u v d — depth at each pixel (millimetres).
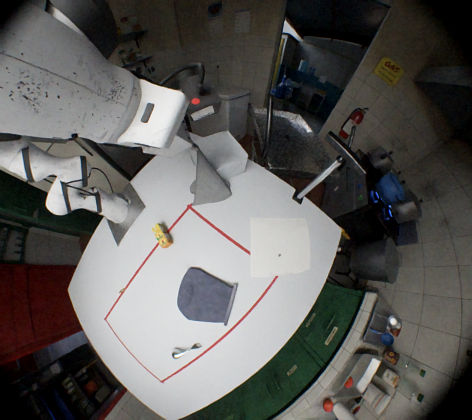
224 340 276
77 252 863
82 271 318
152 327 276
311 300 328
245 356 235
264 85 924
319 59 1056
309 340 308
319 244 427
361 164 174
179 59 873
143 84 55
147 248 425
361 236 614
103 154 832
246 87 1070
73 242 878
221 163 451
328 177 564
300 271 376
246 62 739
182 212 492
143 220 475
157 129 79
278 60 1361
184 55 845
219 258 421
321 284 352
